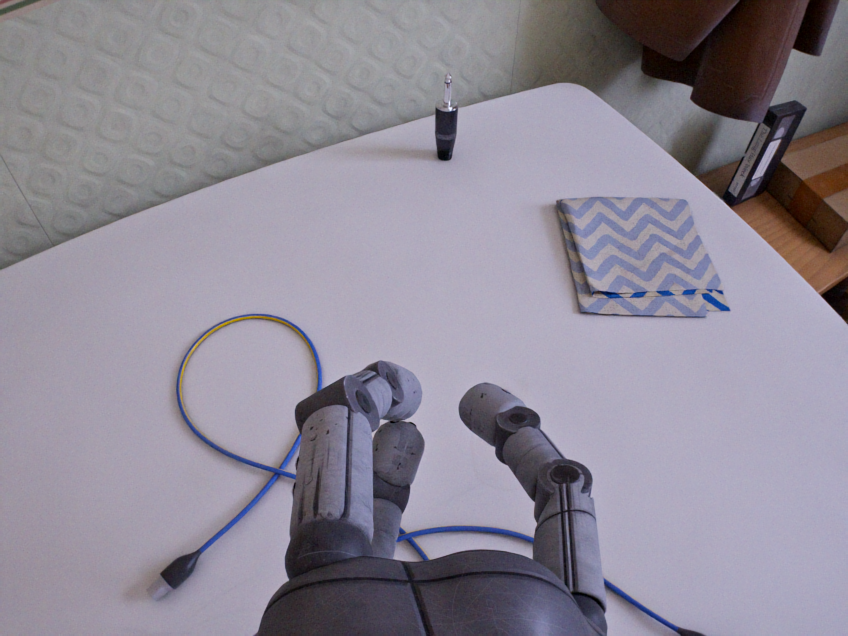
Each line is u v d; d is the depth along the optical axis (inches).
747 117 22.80
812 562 11.86
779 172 35.25
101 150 18.19
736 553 12.15
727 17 20.39
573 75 26.40
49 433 13.88
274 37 18.40
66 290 16.84
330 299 16.61
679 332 15.98
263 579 11.95
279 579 11.96
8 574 11.56
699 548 12.28
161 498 12.98
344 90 21.41
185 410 14.32
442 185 19.61
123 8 15.07
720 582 11.77
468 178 19.85
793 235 34.37
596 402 14.64
